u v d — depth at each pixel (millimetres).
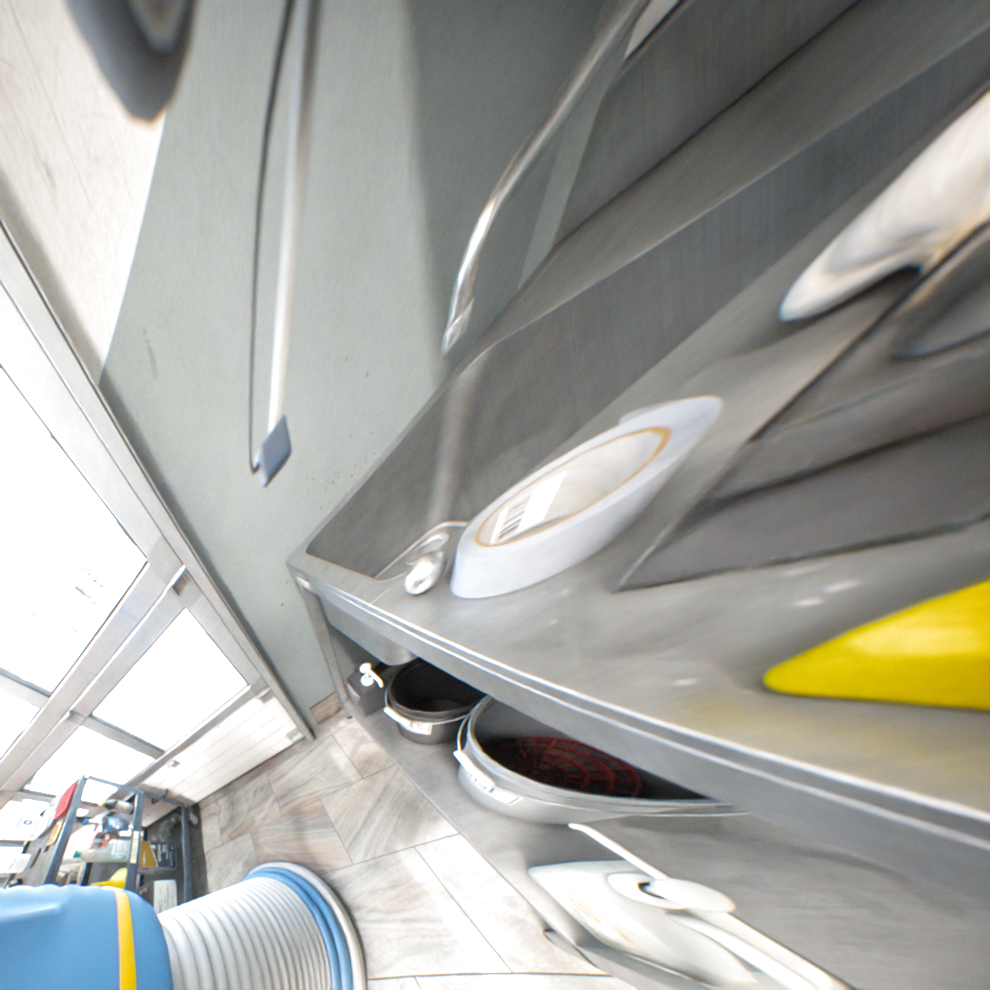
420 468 548
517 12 397
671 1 382
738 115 353
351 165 405
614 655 194
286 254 145
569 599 225
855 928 445
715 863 498
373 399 527
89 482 483
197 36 355
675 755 174
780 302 247
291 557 622
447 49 392
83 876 1233
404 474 548
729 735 157
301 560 579
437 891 772
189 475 531
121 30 111
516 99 420
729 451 217
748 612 175
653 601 197
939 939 428
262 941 555
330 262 434
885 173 252
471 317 505
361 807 1013
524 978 634
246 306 435
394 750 881
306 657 965
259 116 377
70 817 921
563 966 615
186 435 496
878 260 212
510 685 234
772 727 153
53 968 289
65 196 377
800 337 229
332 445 552
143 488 467
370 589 384
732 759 159
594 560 228
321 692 1151
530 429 447
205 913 540
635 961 444
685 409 208
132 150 371
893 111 278
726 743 157
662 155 390
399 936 782
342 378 500
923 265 210
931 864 144
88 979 297
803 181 297
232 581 693
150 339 433
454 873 767
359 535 605
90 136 365
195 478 535
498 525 271
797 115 313
